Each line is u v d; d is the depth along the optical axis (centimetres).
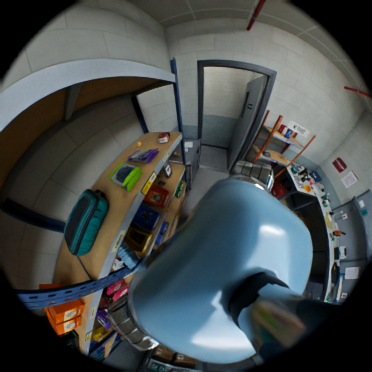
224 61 35.4
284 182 126.1
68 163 18.5
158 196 67.6
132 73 10.1
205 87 127.8
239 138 138.6
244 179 11.4
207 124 209.8
